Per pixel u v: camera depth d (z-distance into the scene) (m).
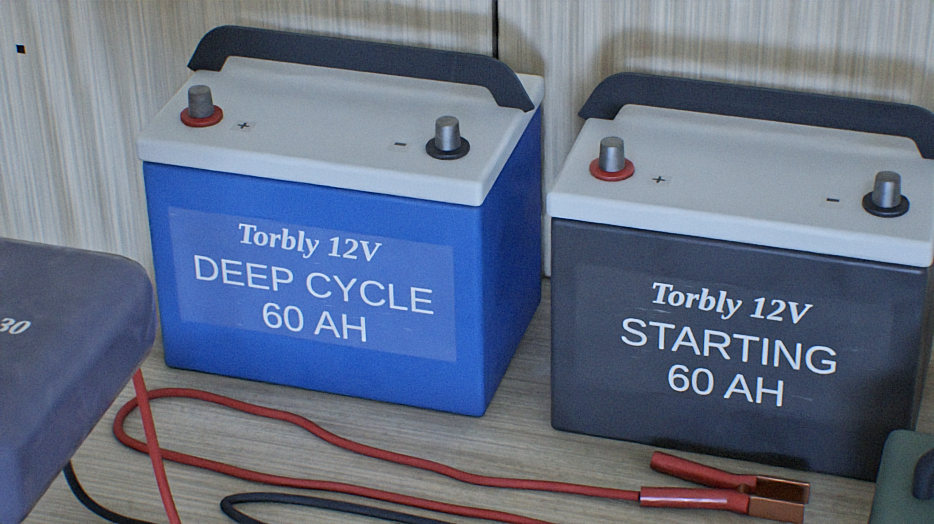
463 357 1.549
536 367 1.632
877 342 1.438
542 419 1.575
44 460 1.092
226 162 1.517
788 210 1.426
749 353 1.473
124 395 1.611
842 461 1.498
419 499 1.485
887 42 1.551
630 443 1.547
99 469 1.533
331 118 1.550
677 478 1.511
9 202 1.874
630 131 1.525
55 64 1.781
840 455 1.496
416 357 1.561
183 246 1.571
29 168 1.848
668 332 1.484
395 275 1.527
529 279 1.655
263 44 1.594
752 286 1.444
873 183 1.454
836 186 1.452
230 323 1.596
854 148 1.497
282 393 1.609
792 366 1.468
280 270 1.556
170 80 1.755
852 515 1.472
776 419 1.496
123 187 1.828
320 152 1.507
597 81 1.638
